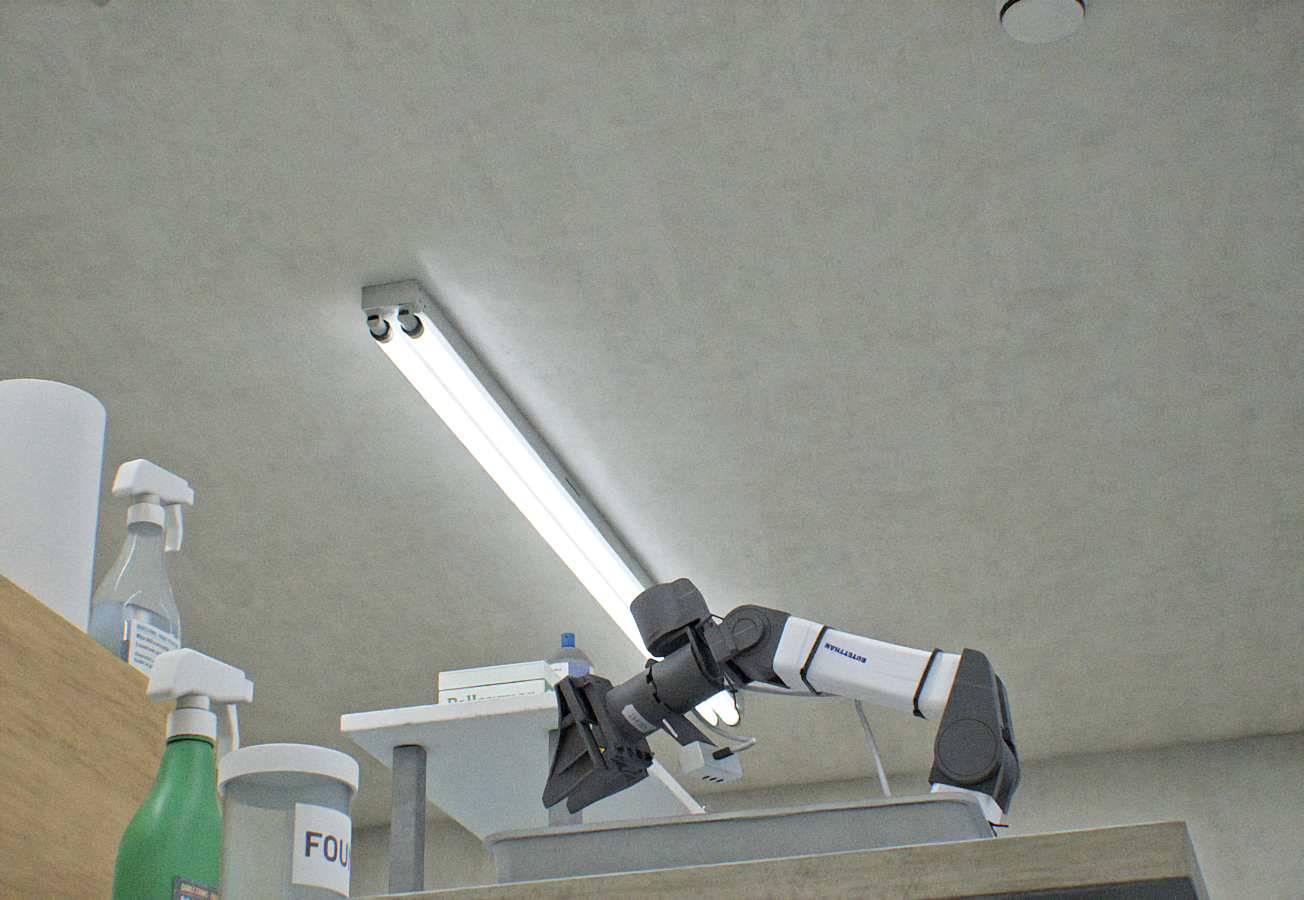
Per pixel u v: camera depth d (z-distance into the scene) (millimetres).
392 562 5479
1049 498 5212
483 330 4472
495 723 2593
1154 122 3864
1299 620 5909
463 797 2836
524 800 2851
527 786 2801
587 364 4603
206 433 4852
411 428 4846
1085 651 6082
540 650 6011
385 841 7360
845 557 5495
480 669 2696
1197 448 4991
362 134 3861
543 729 2614
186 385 4657
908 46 3662
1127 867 1110
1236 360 4630
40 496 1933
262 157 3919
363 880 7328
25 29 3586
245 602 5687
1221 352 4599
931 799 1205
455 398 4623
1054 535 5398
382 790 7050
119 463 4974
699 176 3993
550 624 5849
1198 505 5259
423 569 5519
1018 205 4093
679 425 4853
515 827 2952
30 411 1960
